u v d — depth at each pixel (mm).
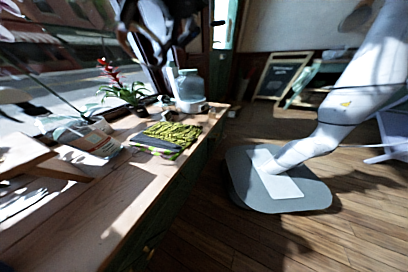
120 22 139
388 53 183
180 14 156
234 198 572
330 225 569
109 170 314
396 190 699
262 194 471
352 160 898
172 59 591
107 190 266
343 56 1163
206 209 646
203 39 732
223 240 536
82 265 171
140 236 283
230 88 2062
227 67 1501
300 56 1438
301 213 615
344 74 223
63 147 403
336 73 1449
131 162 335
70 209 235
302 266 464
